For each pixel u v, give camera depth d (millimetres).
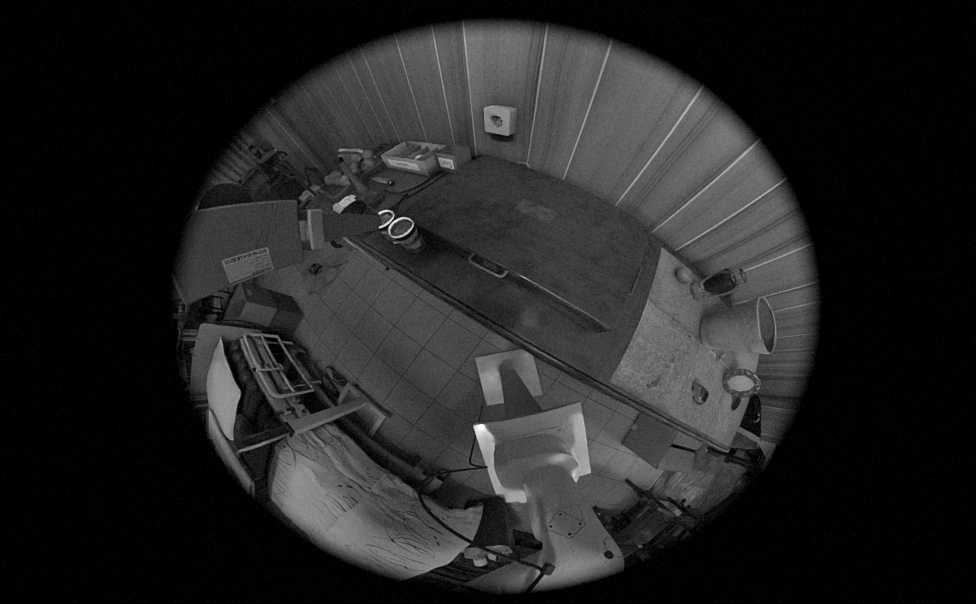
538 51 108
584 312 276
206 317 1252
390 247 387
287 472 308
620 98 150
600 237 314
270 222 56
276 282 1367
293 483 288
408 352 1190
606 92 151
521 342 334
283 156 676
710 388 283
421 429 1045
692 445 631
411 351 1192
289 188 1024
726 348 247
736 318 215
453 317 1253
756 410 333
